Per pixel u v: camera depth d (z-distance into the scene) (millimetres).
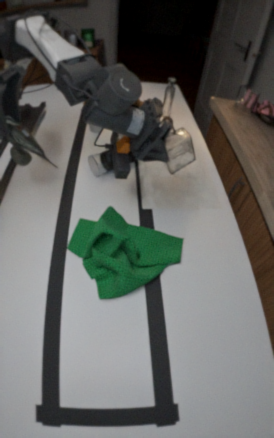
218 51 1620
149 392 323
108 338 373
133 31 5382
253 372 346
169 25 5539
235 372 347
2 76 300
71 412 289
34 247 462
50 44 324
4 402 278
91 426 279
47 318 380
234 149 676
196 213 554
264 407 304
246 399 316
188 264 472
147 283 441
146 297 424
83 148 667
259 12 922
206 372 347
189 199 578
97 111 349
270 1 814
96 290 423
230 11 1297
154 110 389
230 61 1421
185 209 558
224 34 1480
